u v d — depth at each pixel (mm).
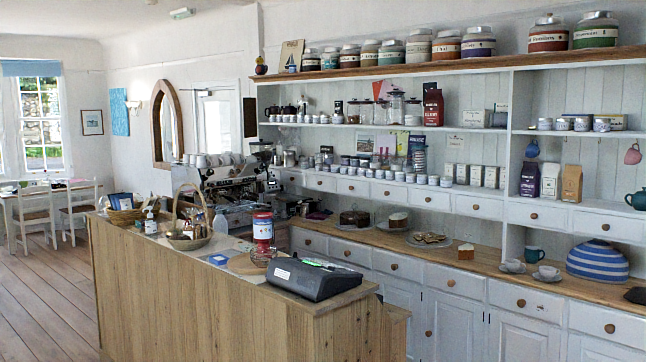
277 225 3863
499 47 3039
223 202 3772
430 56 3169
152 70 6384
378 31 3657
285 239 3951
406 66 3166
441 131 3382
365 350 2029
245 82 4850
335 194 4202
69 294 4896
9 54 6649
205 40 5401
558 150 2841
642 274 2611
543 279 2603
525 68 2662
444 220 3451
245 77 4839
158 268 2715
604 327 2320
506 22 2989
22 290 5022
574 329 2455
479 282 2802
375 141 3801
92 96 7438
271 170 4355
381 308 2076
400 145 3644
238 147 5159
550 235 2933
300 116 4050
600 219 2472
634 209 2453
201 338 2452
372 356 2066
